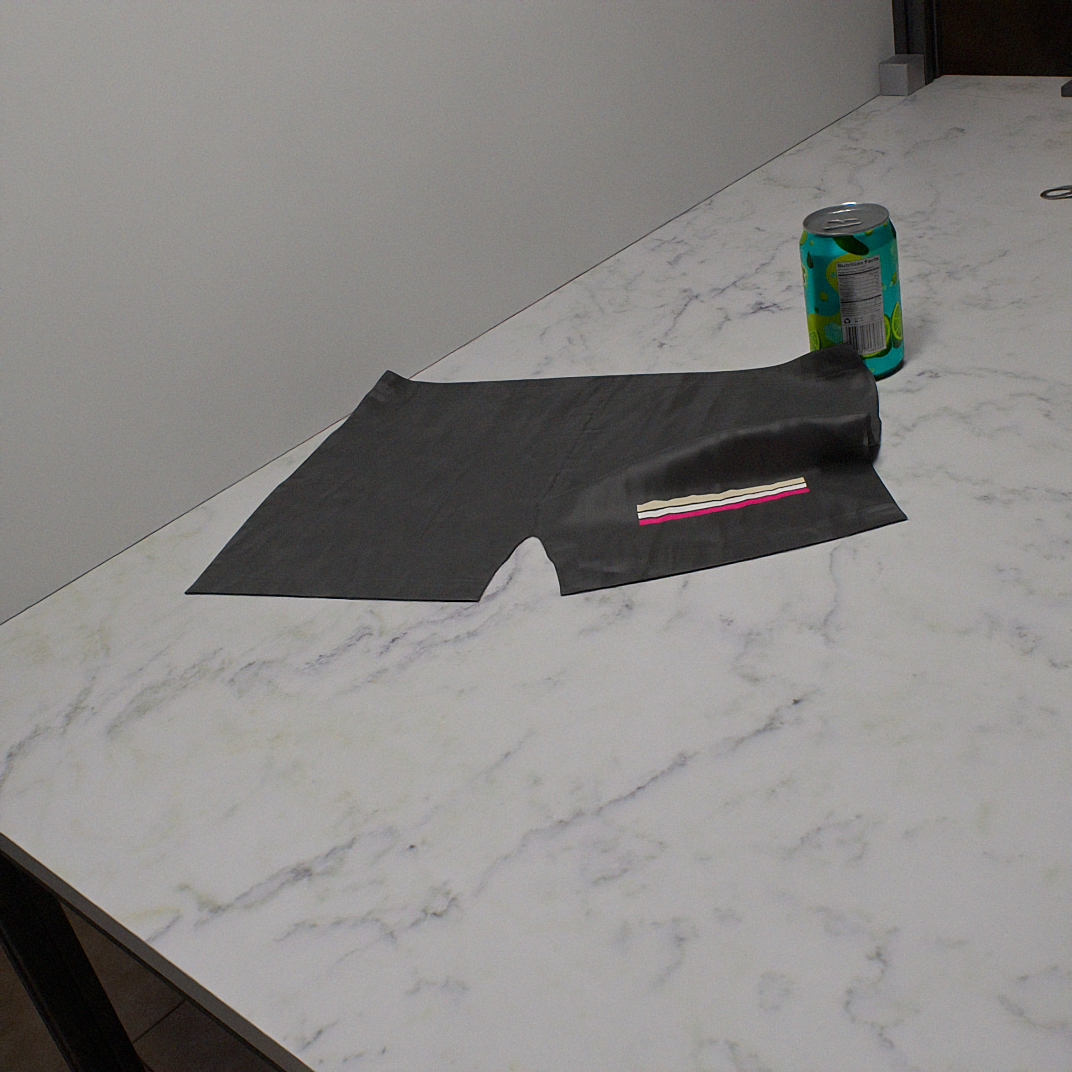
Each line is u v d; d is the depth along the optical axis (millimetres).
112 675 856
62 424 936
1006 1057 517
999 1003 537
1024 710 675
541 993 583
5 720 836
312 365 1081
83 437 950
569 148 1239
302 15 1004
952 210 1250
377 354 1127
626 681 754
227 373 1025
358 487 1003
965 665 712
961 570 782
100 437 959
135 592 939
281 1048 588
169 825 723
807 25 1463
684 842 642
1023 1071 510
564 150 1235
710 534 860
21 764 794
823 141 1490
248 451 1054
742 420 980
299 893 662
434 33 1097
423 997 593
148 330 969
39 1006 997
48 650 896
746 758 683
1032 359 980
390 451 1043
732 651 758
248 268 1018
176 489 1014
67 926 970
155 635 887
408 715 765
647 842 647
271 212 1022
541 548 888
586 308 1216
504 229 1202
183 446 1010
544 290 1256
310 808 713
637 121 1298
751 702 719
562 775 698
